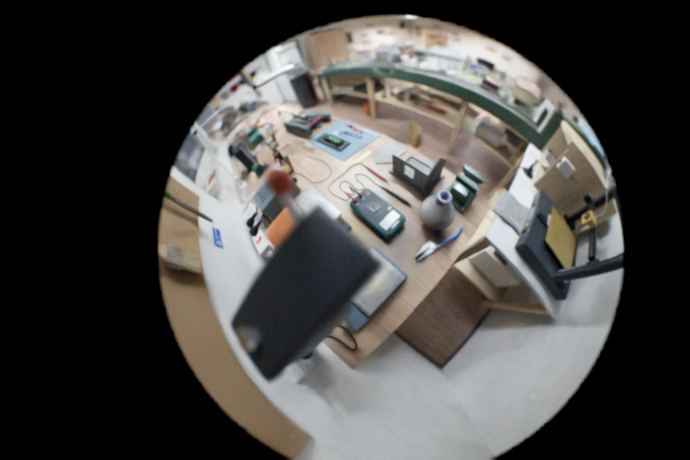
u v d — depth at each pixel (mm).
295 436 68
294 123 563
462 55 640
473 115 1782
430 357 1028
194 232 155
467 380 646
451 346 1041
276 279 105
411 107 1297
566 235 381
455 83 690
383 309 394
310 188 387
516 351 520
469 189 412
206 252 188
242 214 494
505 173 1437
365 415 206
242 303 100
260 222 420
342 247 109
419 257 416
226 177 498
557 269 377
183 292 77
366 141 546
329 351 359
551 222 398
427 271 414
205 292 130
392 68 833
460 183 414
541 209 440
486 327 942
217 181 335
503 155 1086
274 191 83
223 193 399
